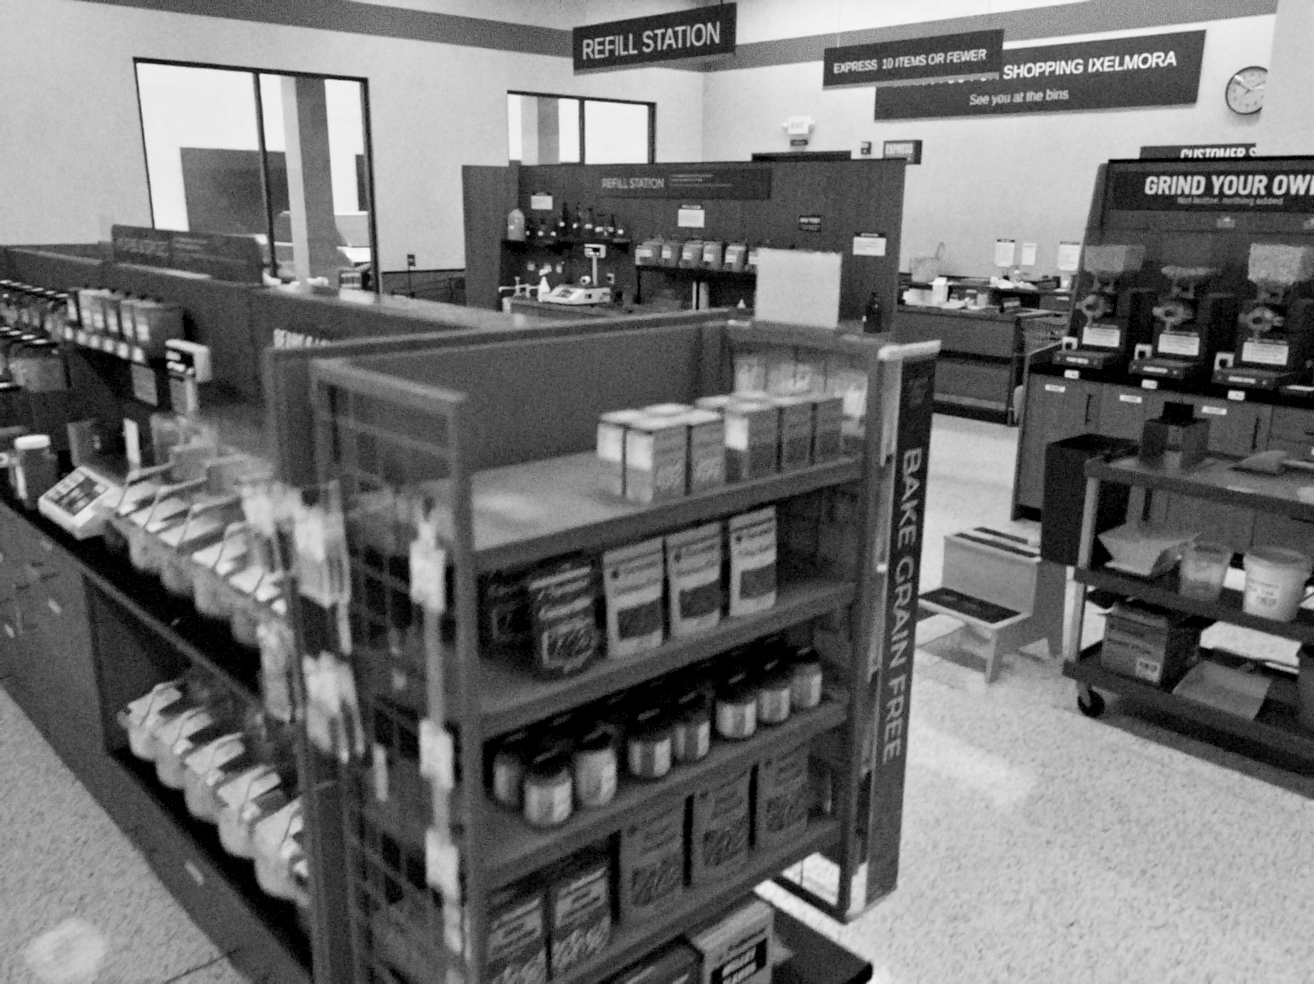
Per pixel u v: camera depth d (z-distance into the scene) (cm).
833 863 246.5
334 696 161.7
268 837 238.5
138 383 380.4
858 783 248.6
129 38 989.5
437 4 1179.8
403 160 1188.9
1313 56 708.2
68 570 297.3
